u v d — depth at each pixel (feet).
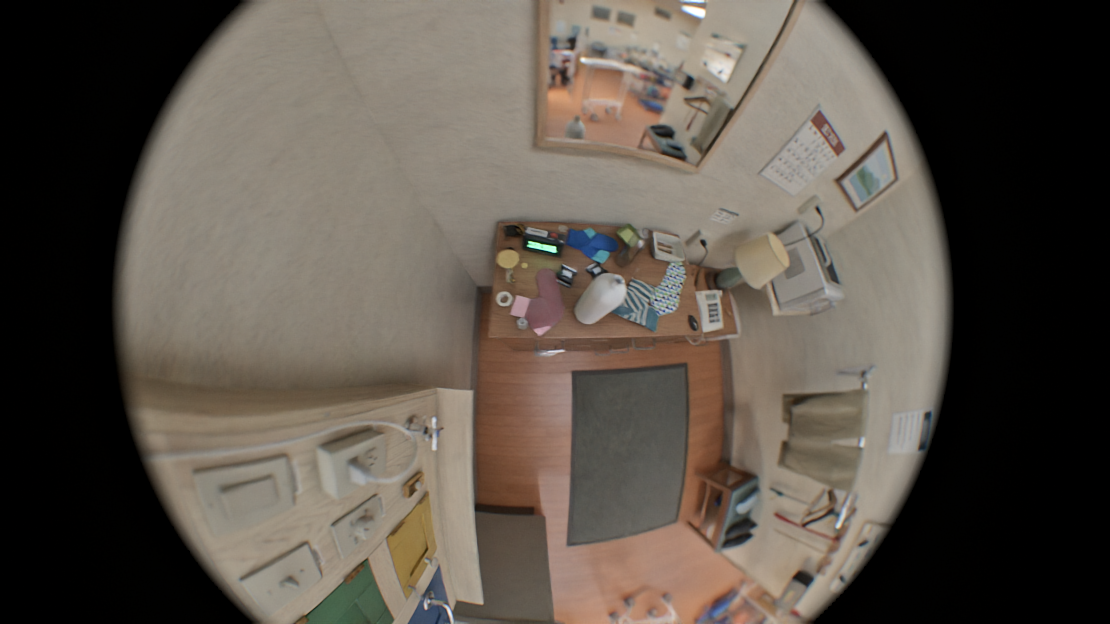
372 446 0.680
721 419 3.827
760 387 2.914
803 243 1.301
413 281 1.964
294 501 0.233
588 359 4.427
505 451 3.814
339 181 0.850
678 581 2.016
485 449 3.818
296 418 0.394
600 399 4.145
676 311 1.976
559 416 4.058
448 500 1.351
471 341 4.139
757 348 3.181
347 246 1.040
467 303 3.879
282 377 0.548
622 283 1.182
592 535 3.061
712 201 1.692
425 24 0.411
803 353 1.920
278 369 0.532
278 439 0.291
